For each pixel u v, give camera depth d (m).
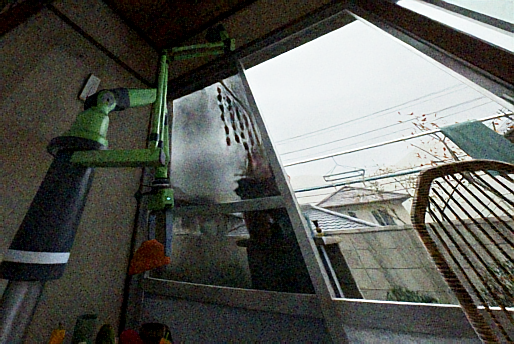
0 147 0.640
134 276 0.753
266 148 0.809
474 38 0.592
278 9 1.410
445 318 0.341
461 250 0.350
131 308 0.682
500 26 0.581
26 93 0.806
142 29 1.971
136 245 0.832
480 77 0.538
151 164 0.356
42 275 0.244
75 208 0.322
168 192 0.528
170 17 1.872
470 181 0.413
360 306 0.410
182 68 1.668
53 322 0.521
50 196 0.313
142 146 1.225
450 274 0.328
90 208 0.779
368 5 0.943
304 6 1.257
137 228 0.884
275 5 1.467
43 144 0.761
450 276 0.326
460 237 0.363
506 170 0.393
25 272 0.238
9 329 0.210
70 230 0.300
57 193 0.319
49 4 1.152
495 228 0.347
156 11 1.829
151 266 0.395
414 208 0.429
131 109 1.323
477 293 0.309
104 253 0.729
